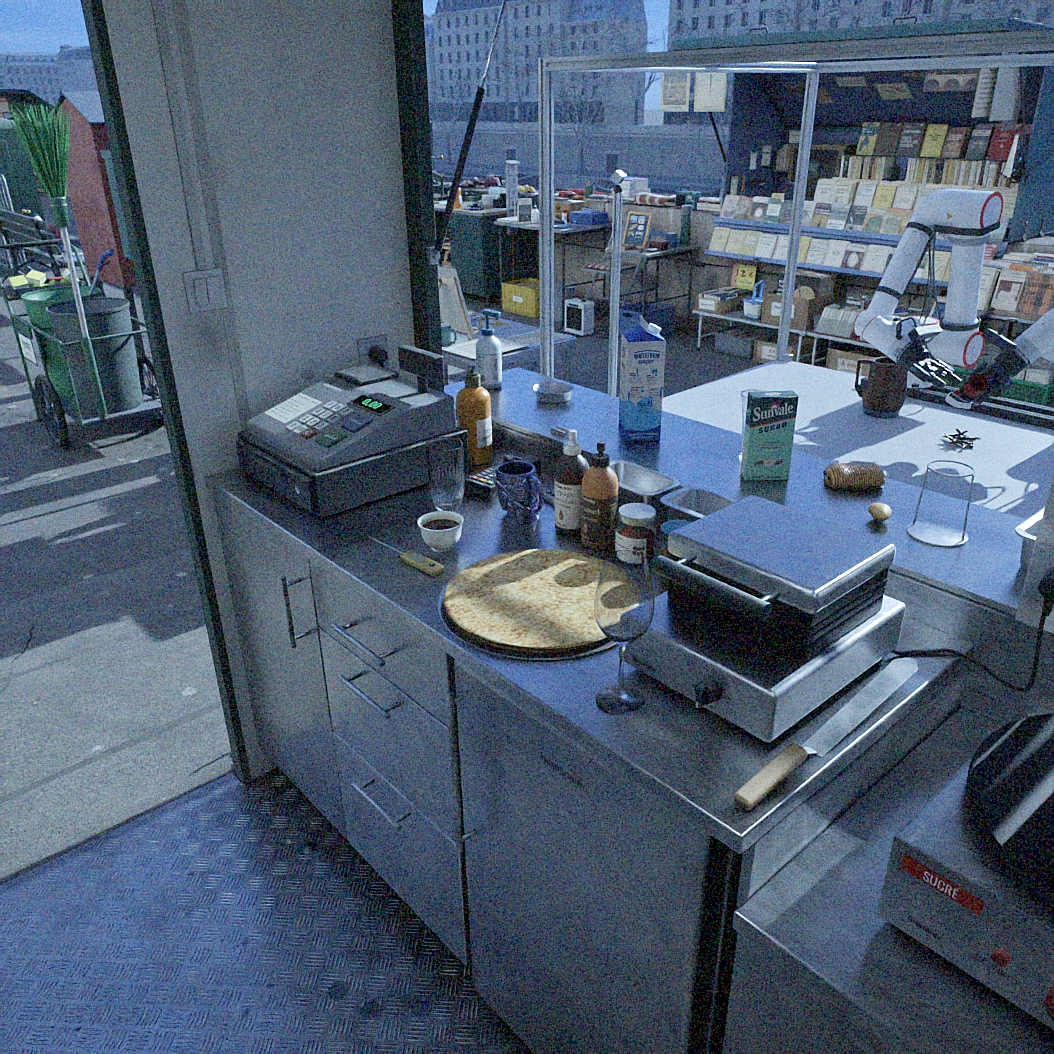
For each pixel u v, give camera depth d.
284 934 1.990
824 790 1.164
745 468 1.783
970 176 5.401
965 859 0.970
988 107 4.450
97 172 5.906
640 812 1.197
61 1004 1.844
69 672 2.926
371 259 2.171
